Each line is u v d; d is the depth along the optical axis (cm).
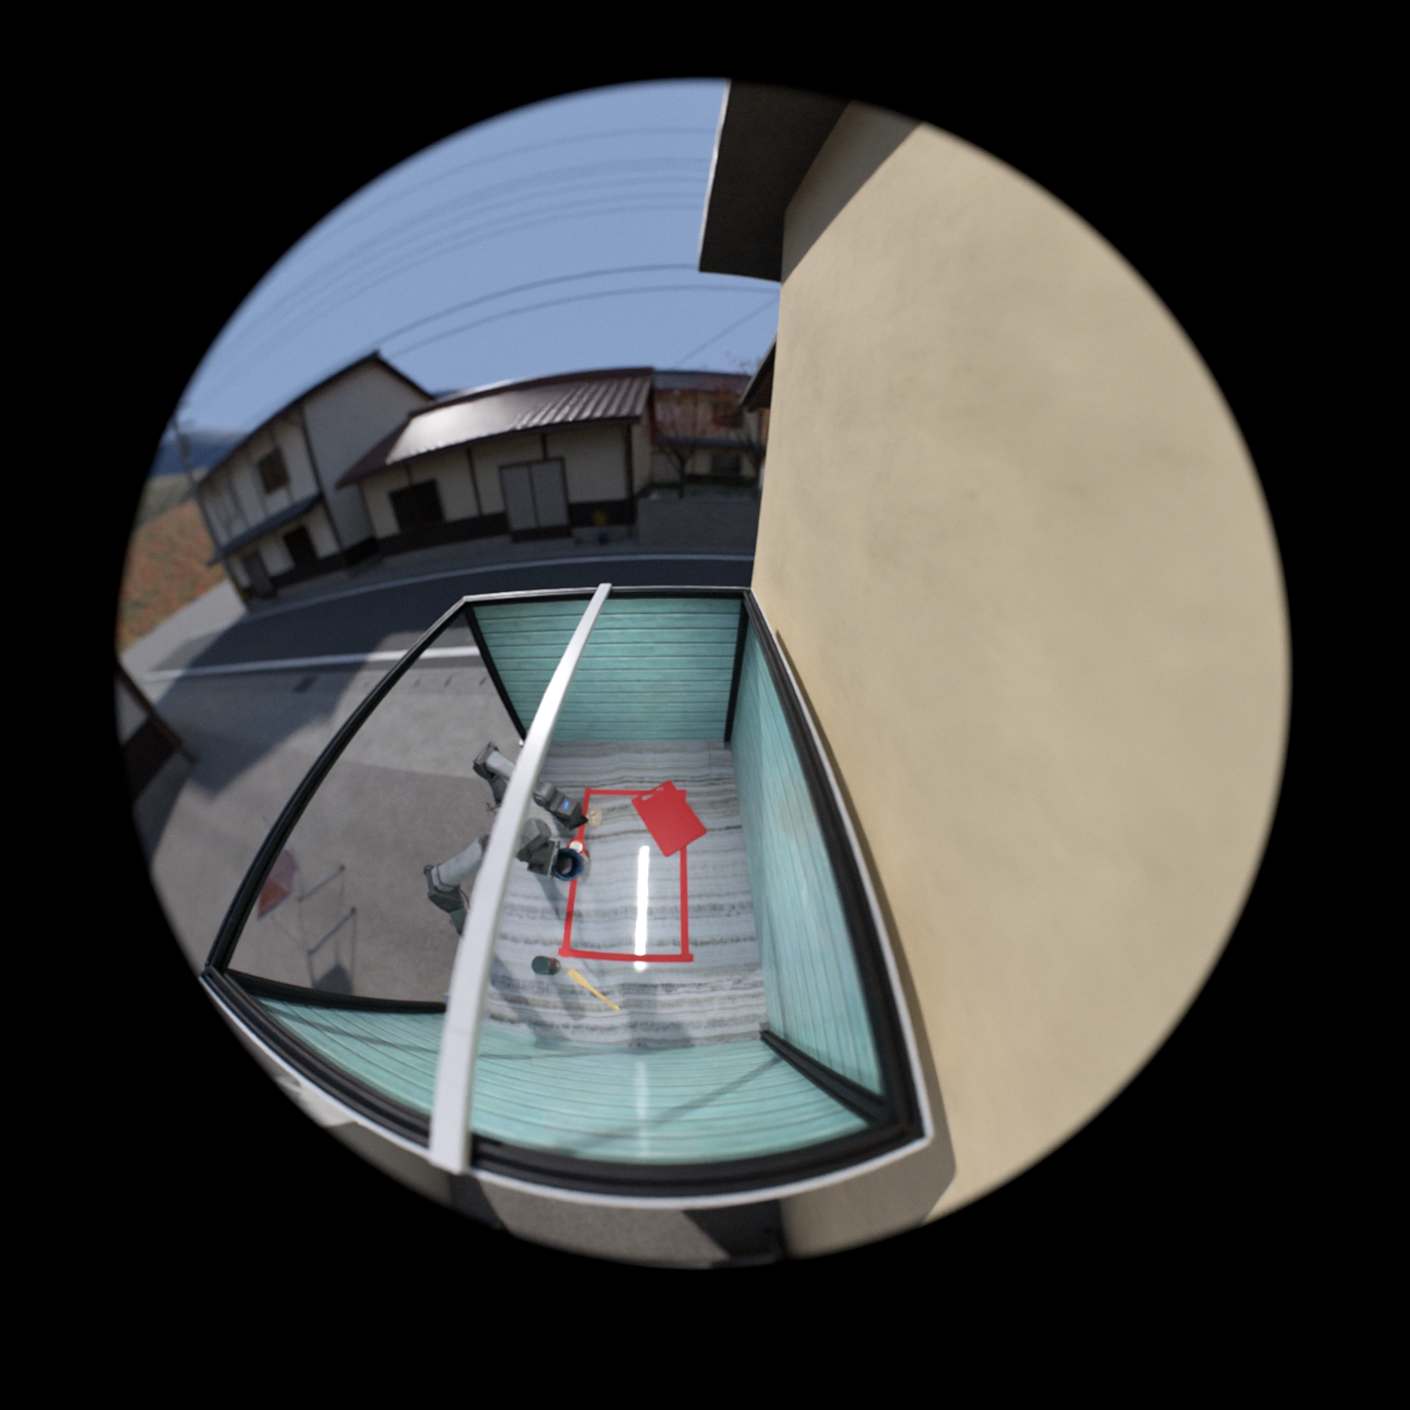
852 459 47.1
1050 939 13.2
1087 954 9.3
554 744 141.4
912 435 31.4
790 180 25.8
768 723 81.9
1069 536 15.0
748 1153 12.3
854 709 54.1
